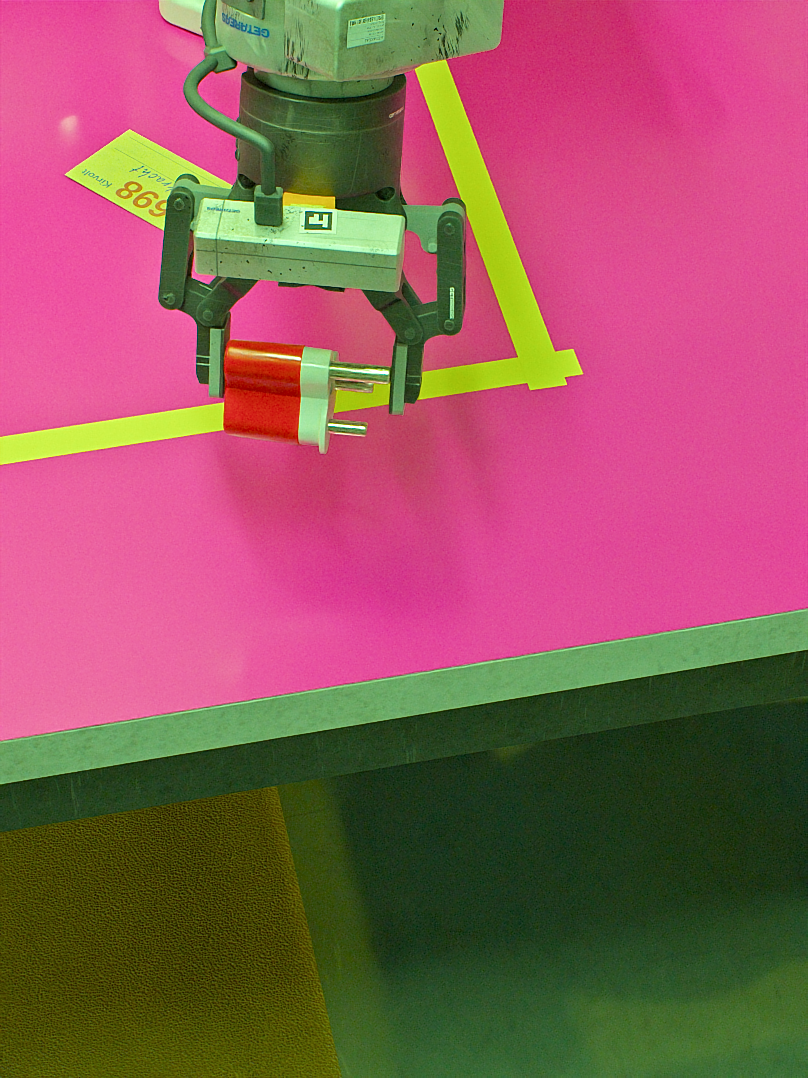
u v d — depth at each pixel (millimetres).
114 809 1372
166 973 2100
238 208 1192
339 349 1492
